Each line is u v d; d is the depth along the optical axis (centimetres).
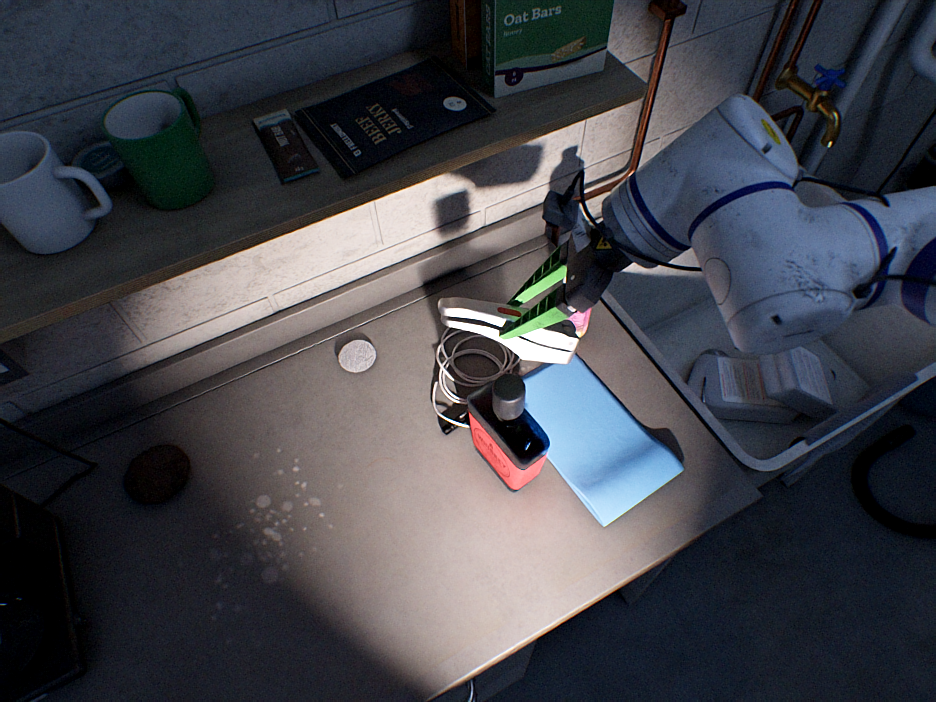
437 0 81.8
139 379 103.3
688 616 170.4
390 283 116.0
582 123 112.9
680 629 168.7
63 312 62.8
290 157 71.7
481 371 110.3
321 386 109.5
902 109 168.8
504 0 69.2
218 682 84.4
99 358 98.7
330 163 72.9
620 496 95.0
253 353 112.0
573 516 95.6
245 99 79.2
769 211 54.8
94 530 96.3
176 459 101.2
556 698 160.5
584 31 75.8
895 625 167.8
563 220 68.1
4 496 83.8
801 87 122.3
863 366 146.3
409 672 84.4
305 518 96.5
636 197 64.0
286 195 70.1
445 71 80.9
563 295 72.3
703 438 102.2
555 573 91.0
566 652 166.3
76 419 103.0
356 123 73.9
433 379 109.7
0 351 83.5
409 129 73.2
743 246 54.7
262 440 104.0
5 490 84.7
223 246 66.3
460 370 110.5
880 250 53.6
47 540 89.6
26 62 65.1
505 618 87.9
